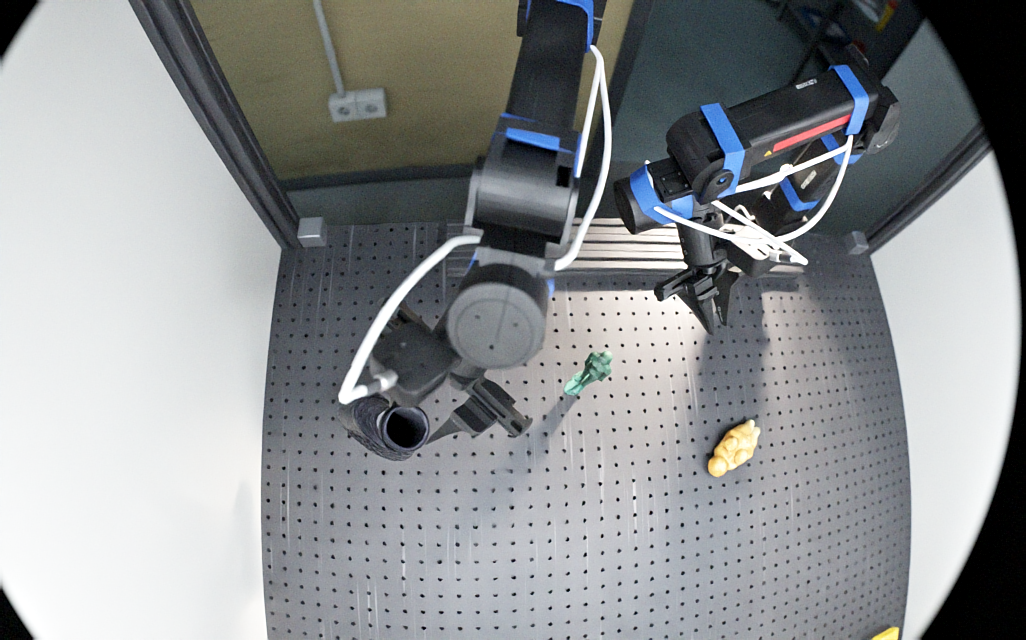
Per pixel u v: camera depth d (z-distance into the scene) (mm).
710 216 480
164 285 424
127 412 351
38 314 239
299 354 711
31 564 189
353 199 1746
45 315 247
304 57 1155
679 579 599
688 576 600
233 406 580
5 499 181
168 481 406
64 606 208
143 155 366
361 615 583
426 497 644
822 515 620
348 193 1755
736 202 1776
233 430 574
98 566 266
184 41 347
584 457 665
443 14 1072
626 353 716
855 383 697
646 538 623
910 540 584
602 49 1194
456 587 601
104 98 288
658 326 731
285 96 1289
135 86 330
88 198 292
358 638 570
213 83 422
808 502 630
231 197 574
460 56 1220
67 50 222
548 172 314
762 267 429
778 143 386
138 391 372
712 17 2262
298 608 581
